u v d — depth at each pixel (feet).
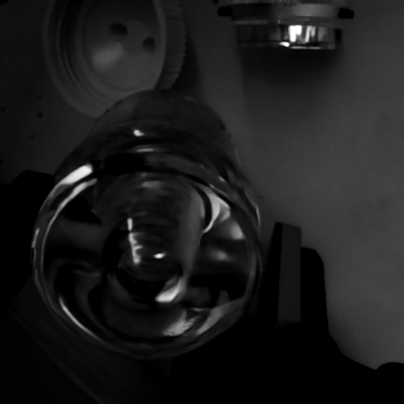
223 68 0.690
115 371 0.958
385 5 0.606
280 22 0.494
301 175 0.751
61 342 0.884
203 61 0.690
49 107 0.774
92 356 0.930
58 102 0.766
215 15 0.652
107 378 0.930
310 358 0.250
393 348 0.881
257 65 0.679
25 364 1.118
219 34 0.665
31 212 0.300
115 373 0.955
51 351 0.851
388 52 0.637
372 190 0.741
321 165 0.737
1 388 1.060
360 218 0.767
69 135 0.795
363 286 0.828
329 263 0.818
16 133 0.815
